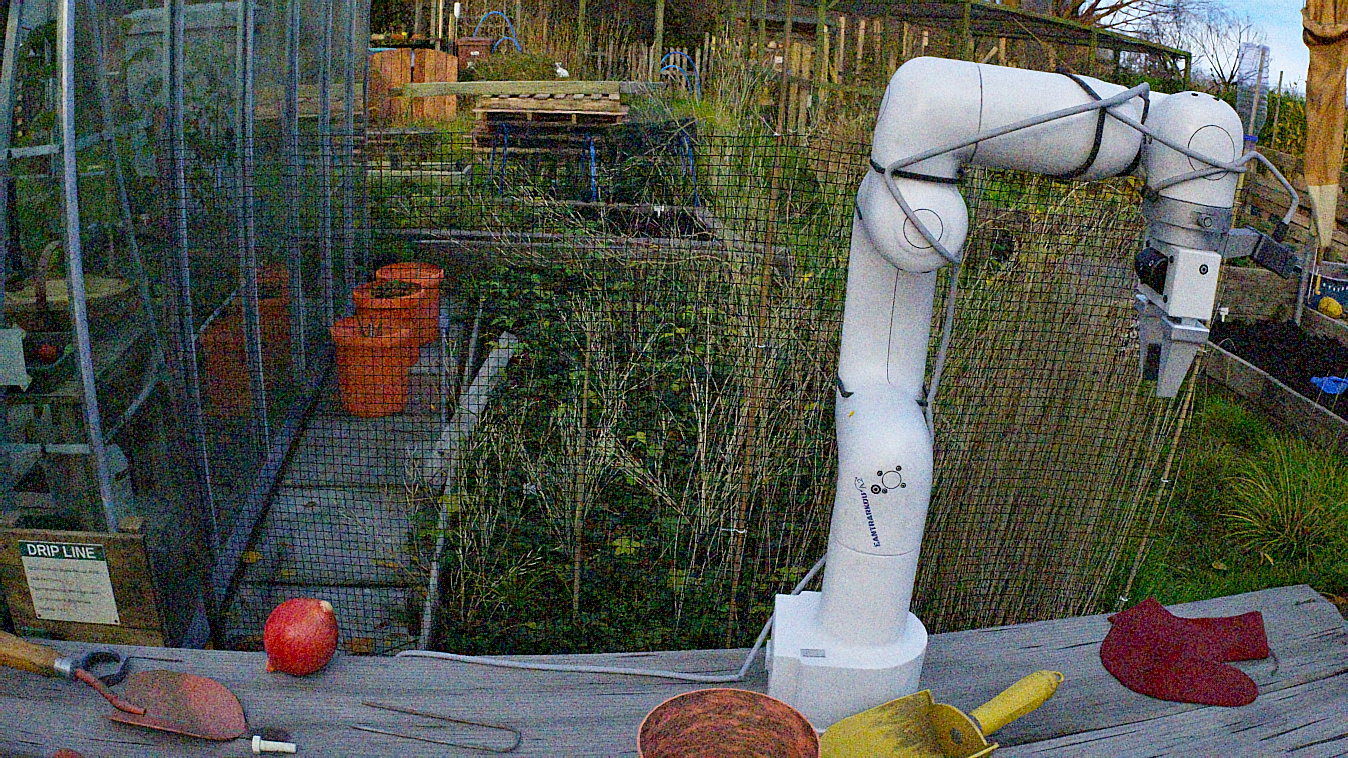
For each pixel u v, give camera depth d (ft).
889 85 2.424
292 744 2.566
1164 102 2.371
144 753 2.455
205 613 7.348
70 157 4.709
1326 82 13.744
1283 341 14.030
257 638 7.319
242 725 2.648
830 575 2.837
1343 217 24.408
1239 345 13.735
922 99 2.331
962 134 2.348
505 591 7.679
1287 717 2.836
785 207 27.147
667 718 2.424
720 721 2.488
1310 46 14.064
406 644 7.207
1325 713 2.831
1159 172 2.384
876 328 2.959
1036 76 2.341
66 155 4.691
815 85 32.216
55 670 2.527
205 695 2.700
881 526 2.690
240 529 8.627
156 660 2.878
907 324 2.949
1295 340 14.437
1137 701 2.987
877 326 2.956
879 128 2.442
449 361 13.942
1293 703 2.911
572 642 7.308
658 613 7.998
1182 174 2.313
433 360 13.944
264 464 9.680
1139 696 3.012
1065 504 7.152
